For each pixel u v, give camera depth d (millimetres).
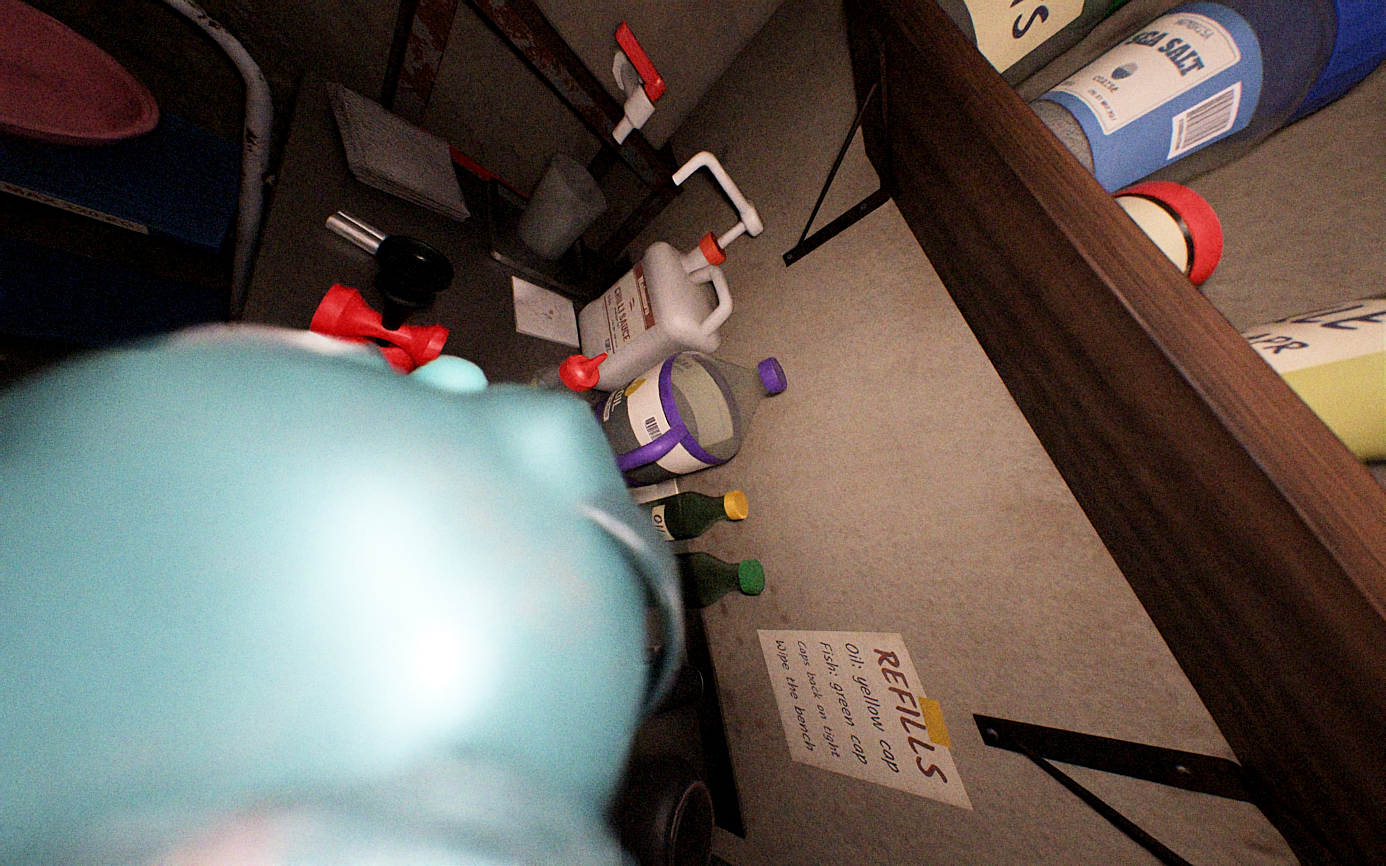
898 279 372
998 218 197
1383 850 135
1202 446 133
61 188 386
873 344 380
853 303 400
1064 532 271
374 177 361
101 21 503
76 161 402
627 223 677
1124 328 144
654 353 448
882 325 376
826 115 455
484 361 394
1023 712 275
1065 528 271
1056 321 186
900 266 372
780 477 434
